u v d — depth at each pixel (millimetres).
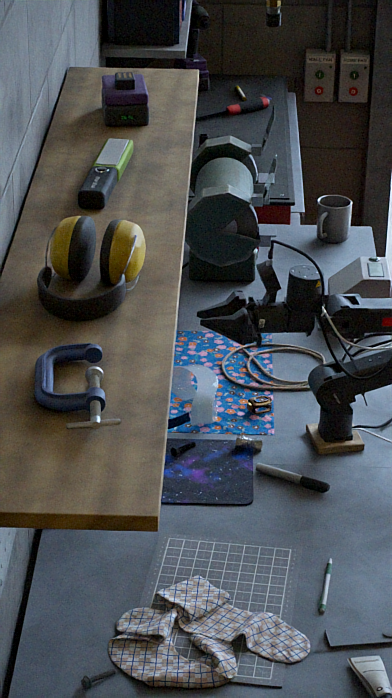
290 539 2625
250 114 4346
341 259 3621
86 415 1815
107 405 1836
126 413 1820
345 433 2872
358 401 3039
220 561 2563
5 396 1852
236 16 4711
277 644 2372
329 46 4706
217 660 2311
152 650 2352
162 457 1736
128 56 3705
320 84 4739
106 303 2021
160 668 2317
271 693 2280
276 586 2505
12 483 1685
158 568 2544
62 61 2882
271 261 2705
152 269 2169
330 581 2523
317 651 2366
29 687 2286
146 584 2505
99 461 1727
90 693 2276
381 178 4869
